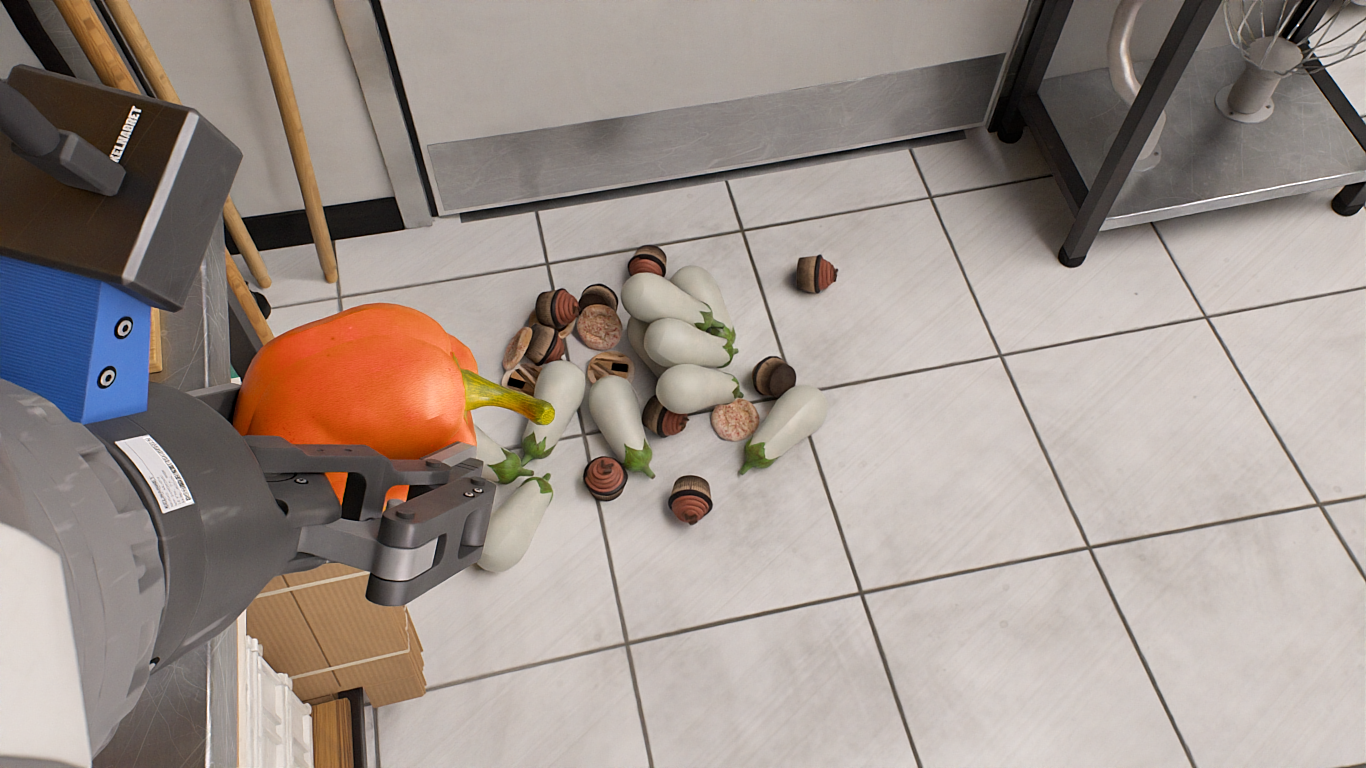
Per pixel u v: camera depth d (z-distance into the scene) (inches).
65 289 10.22
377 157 73.82
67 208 10.19
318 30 65.13
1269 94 78.47
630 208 80.93
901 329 75.98
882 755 61.73
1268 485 70.56
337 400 15.85
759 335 75.53
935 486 70.02
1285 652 65.30
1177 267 79.06
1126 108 80.22
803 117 79.20
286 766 49.59
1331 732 63.18
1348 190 80.23
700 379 67.97
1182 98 80.71
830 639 64.89
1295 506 69.91
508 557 64.76
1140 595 66.74
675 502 67.01
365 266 77.81
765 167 83.01
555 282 77.48
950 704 63.21
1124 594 66.74
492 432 71.36
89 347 10.32
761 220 80.61
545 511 68.63
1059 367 74.65
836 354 74.87
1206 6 60.89
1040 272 78.59
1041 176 83.14
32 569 5.23
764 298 77.07
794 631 65.09
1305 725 63.31
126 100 10.39
